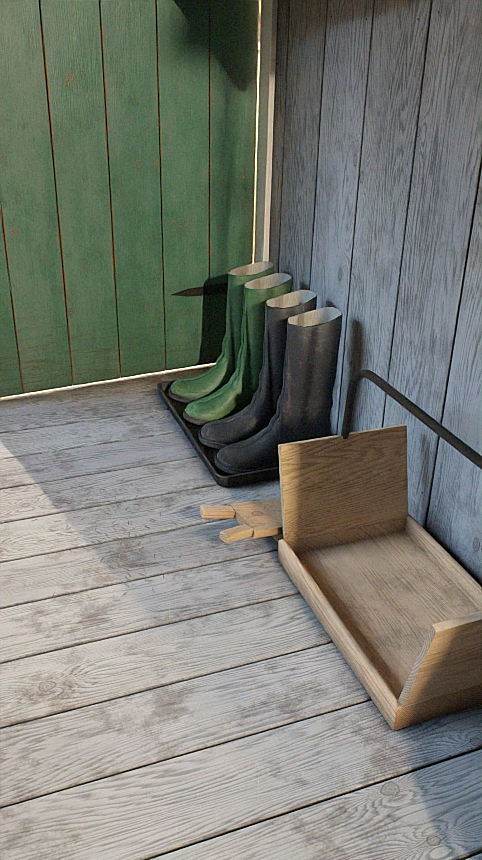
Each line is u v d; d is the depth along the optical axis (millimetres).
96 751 1157
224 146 2159
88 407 2173
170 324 2320
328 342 1772
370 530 1620
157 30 1955
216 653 1342
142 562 1561
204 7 1980
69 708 1230
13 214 1992
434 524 1627
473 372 1426
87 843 1028
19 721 1205
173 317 2314
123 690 1264
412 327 1595
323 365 1794
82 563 1554
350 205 1763
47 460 1909
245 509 1622
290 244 2104
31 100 1898
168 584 1502
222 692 1264
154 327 2302
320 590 1421
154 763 1148
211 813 1071
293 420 1859
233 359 2189
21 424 2074
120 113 2001
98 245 2122
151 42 1961
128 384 2317
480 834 1053
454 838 1047
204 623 1408
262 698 1255
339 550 1588
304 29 1849
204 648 1352
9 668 1300
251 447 1863
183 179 2148
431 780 1127
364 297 1765
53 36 1859
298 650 1358
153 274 2229
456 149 1377
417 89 1461
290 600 1470
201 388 2182
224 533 1520
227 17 2015
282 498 1532
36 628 1386
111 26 1905
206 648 1352
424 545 1589
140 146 2059
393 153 1568
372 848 1032
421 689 1164
